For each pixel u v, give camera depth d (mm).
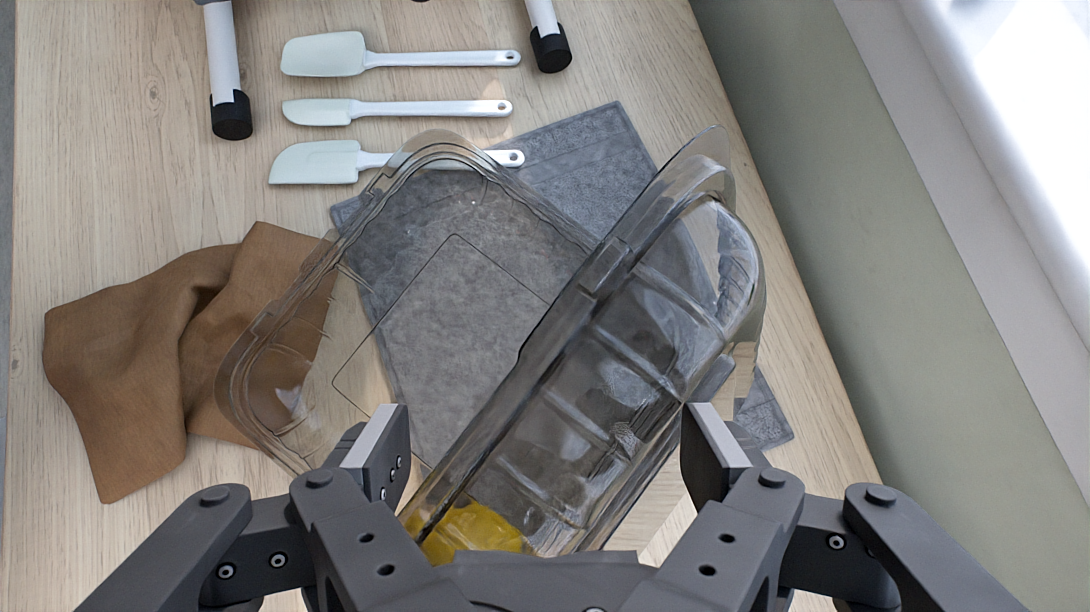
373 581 84
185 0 681
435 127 627
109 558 501
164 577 93
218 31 619
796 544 114
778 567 101
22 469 524
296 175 597
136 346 527
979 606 86
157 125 630
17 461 526
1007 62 368
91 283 576
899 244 511
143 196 605
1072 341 360
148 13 675
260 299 527
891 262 526
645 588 79
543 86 642
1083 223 335
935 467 532
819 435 529
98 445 513
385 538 94
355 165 598
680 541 93
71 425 535
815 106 583
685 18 669
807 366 548
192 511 110
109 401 507
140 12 676
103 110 636
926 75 420
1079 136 352
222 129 601
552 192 599
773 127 670
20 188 608
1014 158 351
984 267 409
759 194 601
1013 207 356
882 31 452
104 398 507
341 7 676
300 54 642
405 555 90
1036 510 436
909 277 508
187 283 531
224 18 629
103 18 673
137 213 599
